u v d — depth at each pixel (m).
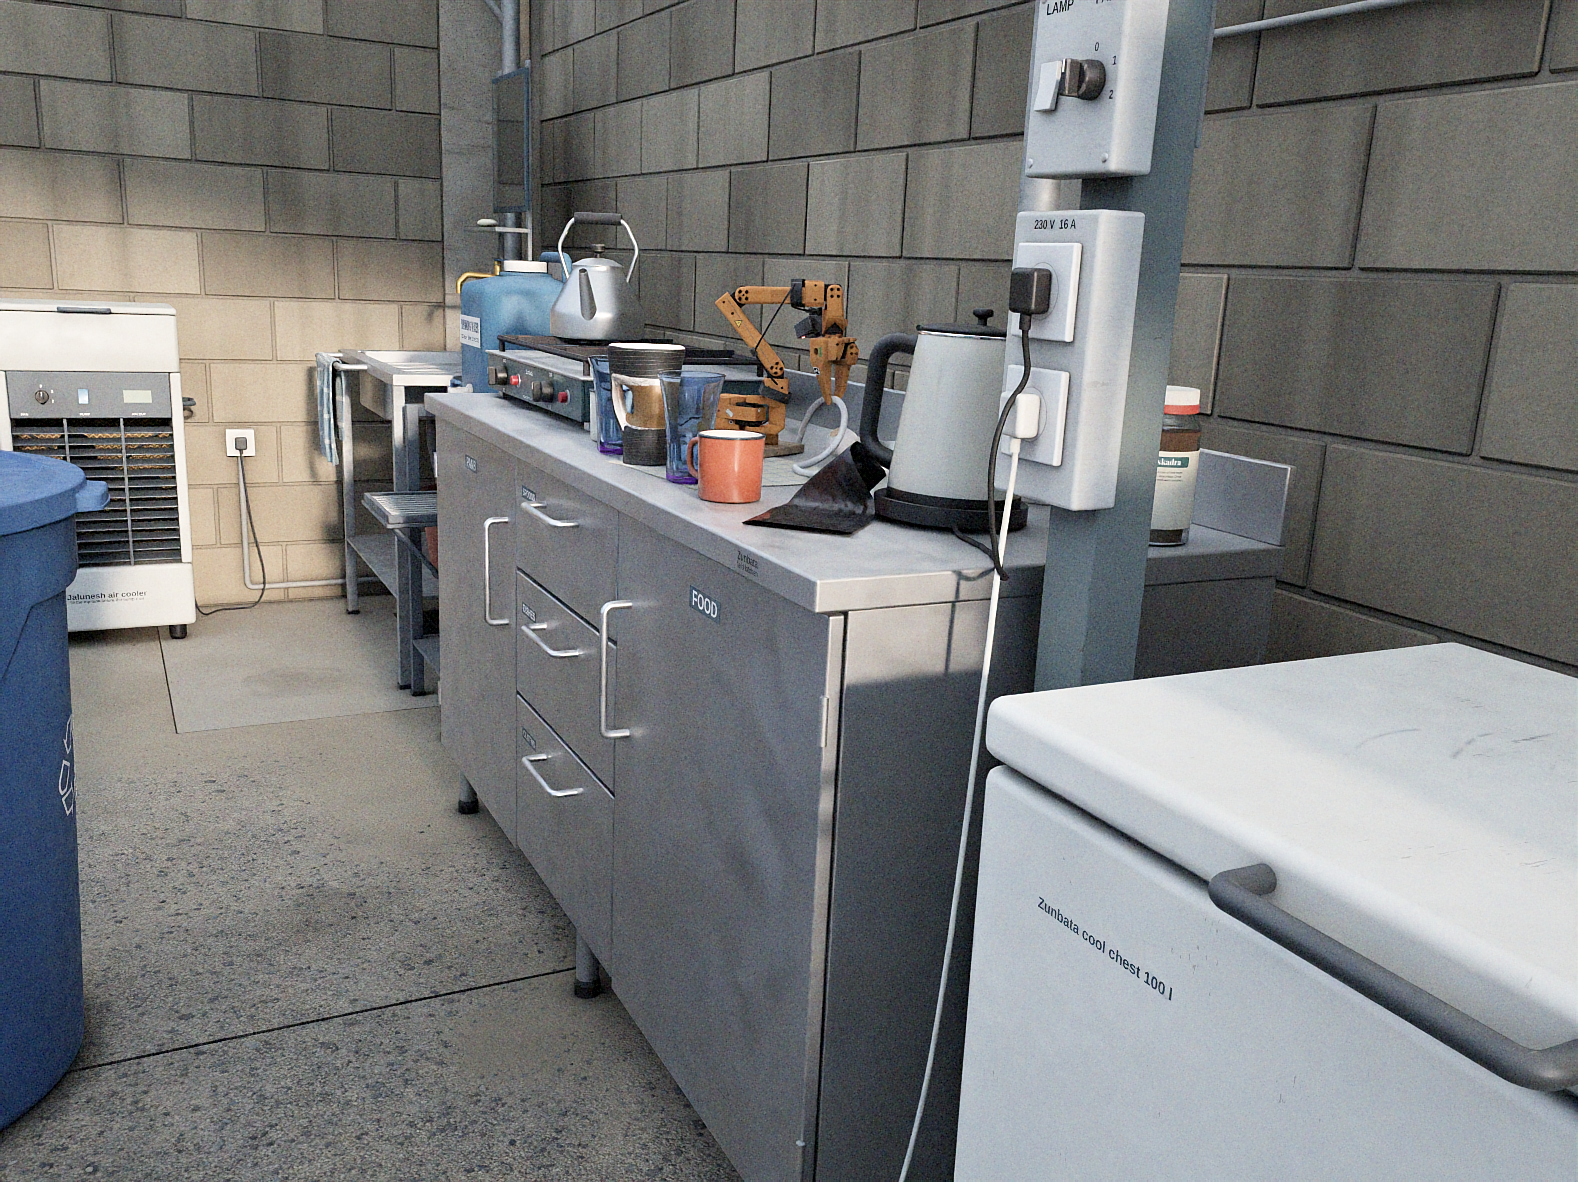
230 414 4.372
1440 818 0.860
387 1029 2.108
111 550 3.937
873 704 1.327
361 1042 2.072
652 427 1.874
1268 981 0.828
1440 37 1.522
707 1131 1.895
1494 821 0.860
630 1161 1.827
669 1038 1.755
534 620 2.192
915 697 1.348
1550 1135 0.671
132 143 4.082
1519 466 1.477
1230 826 0.845
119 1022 2.102
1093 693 1.084
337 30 4.254
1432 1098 0.730
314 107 4.274
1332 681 1.147
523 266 3.317
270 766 3.139
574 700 2.028
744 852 1.499
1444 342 1.542
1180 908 0.892
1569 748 1.006
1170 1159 0.919
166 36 4.057
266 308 4.346
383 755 3.236
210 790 2.990
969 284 2.361
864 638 1.304
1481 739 1.016
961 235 2.370
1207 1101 0.883
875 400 1.624
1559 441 1.430
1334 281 1.670
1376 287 1.617
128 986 2.202
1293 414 1.740
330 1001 2.180
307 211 4.333
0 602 1.682
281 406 4.435
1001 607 1.370
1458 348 1.527
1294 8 1.698
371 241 4.441
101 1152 1.807
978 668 1.375
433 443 4.196
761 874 1.462
